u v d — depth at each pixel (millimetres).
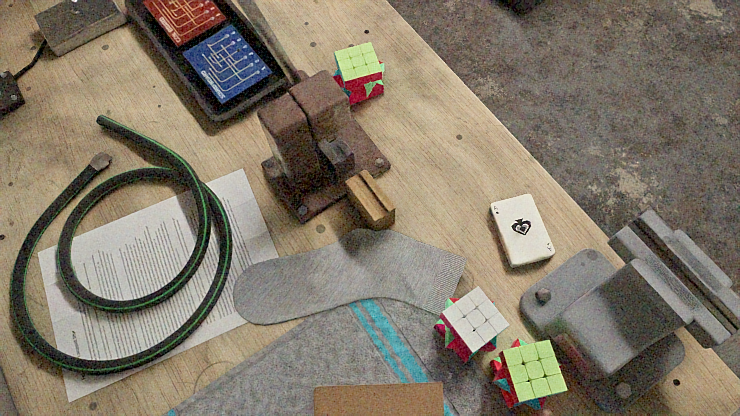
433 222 694
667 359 601
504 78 1867
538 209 696
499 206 682
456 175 720
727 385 601
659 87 1830
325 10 847
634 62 1876
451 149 737
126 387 623
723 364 610
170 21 824
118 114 780
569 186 1691
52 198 728
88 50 831
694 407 593
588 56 1894
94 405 616
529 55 1904
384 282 657
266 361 626
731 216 1631
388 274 661
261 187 723
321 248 683
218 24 822
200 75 780
